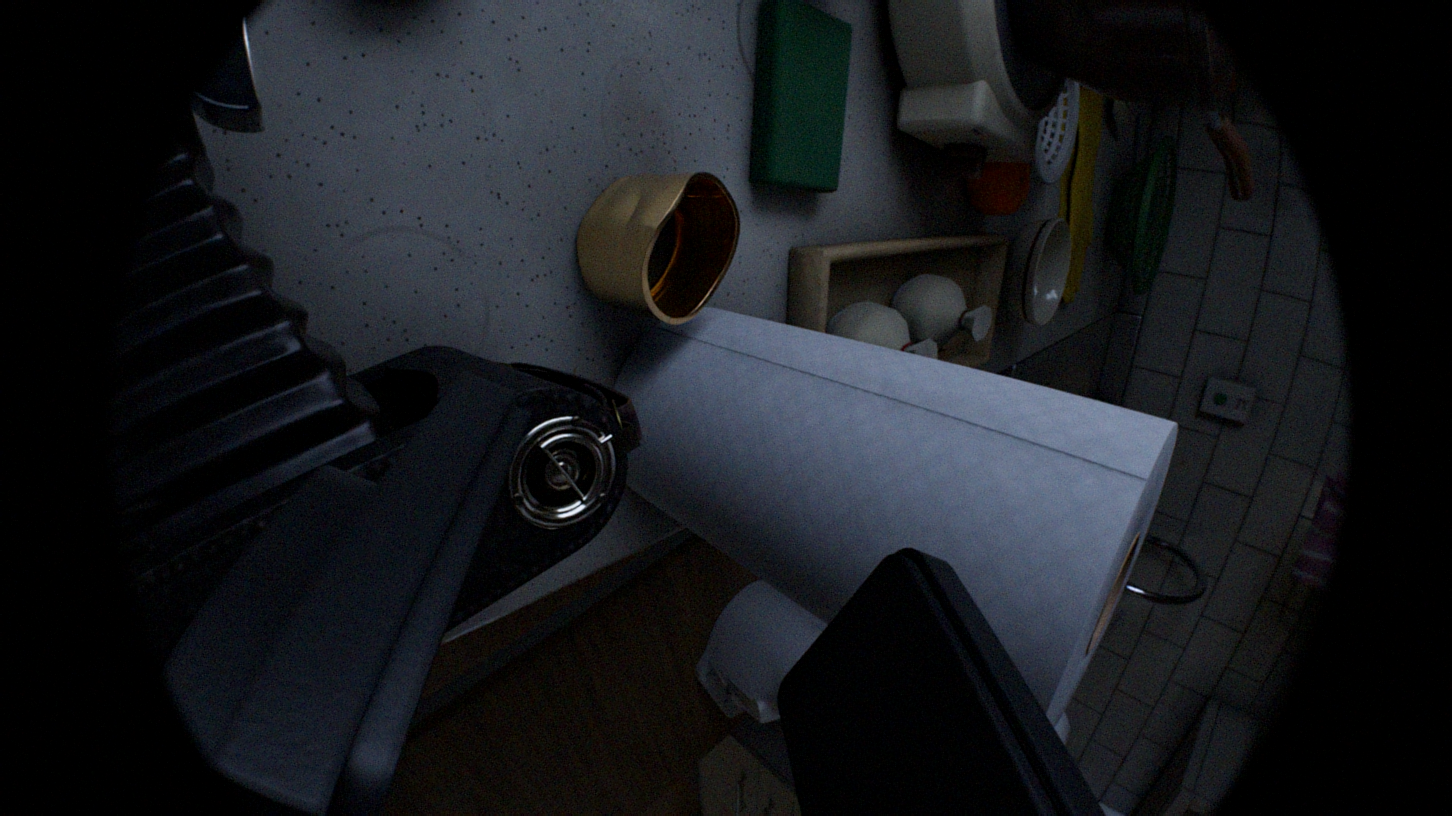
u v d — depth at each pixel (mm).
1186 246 946
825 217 363
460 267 219
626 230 222
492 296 232
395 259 201
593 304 266
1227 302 916
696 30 257
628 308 245
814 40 287
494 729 489
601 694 575
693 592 630
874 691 60
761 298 344
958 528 158
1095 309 929
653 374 270
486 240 223
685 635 644
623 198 236
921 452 175
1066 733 485
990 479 159
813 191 335
